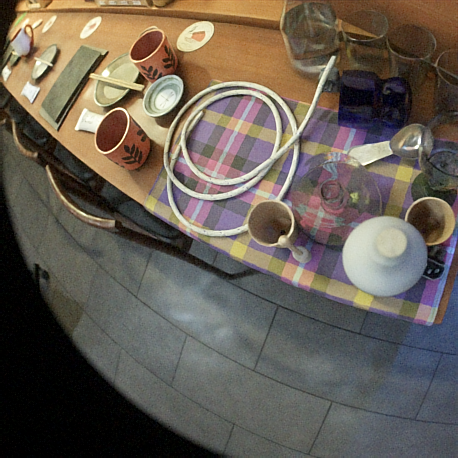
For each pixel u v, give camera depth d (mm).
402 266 260
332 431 727
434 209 401
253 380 838
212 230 423
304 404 792
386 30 536
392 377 848
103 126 438
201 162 483
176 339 900
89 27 734
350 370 869
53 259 1007
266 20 611
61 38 742
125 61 608
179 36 645
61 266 995
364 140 493
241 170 474
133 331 890
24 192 1202
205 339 914
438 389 807
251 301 1006
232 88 556
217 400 773
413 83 544
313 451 669
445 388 806
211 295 1011
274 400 796
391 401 794
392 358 888
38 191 1212
